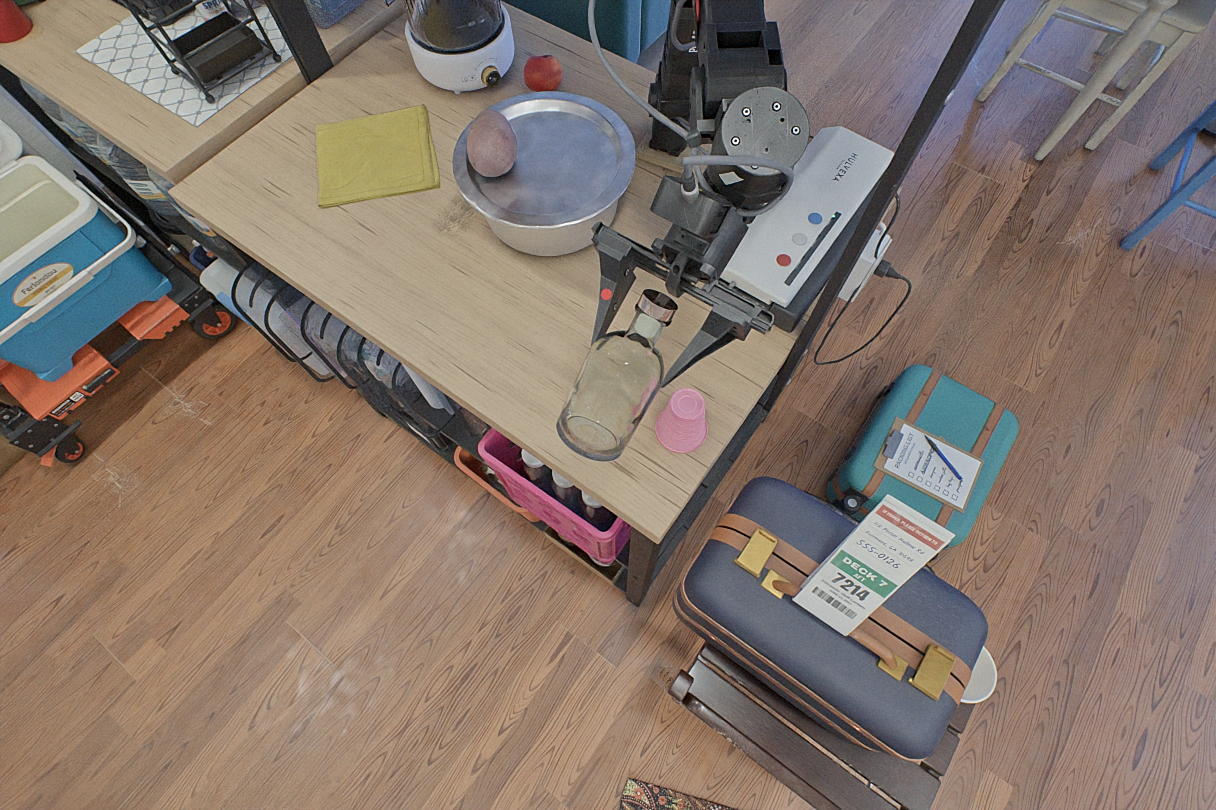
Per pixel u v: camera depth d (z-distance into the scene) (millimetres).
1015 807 1383
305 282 919
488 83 1044
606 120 895
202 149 1049
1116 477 1701
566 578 1610
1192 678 1487
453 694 1498
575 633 1552
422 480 1729
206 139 1048
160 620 1582
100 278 1568
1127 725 1447
